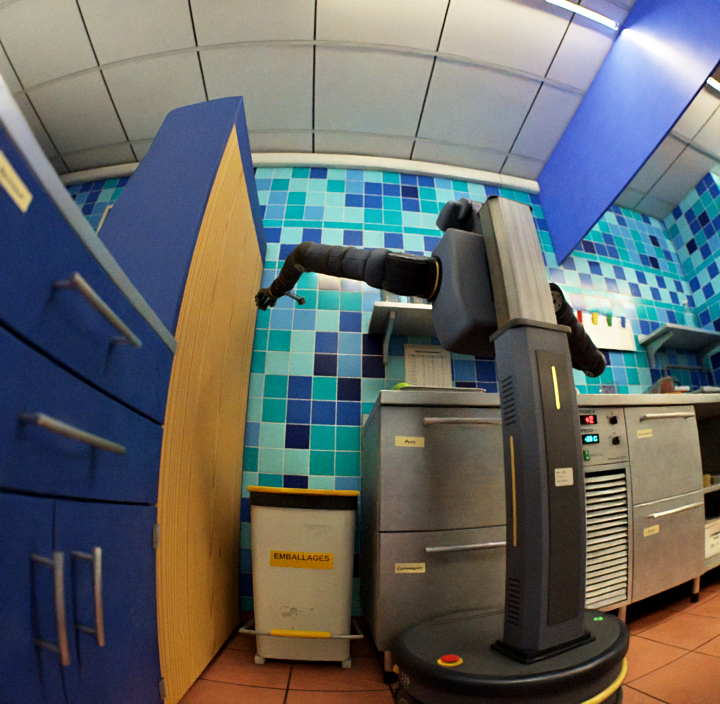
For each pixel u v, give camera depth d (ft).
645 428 3.982
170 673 2.068
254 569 3.715
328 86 5.754
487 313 2.917
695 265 7.090
